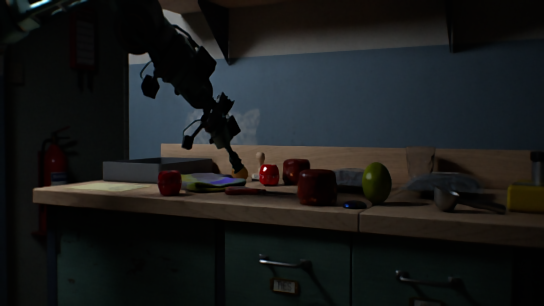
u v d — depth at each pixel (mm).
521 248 1036
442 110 1666
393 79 1730
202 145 2027
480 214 1121
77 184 1688
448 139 1660
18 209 2999
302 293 1219
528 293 1033
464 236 1052
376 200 1247
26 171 3043
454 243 1072
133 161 1935
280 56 1902
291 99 1888
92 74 3487
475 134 1626
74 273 1551
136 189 1556
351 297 1177
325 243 1191
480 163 1600
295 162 1670
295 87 1880
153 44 860
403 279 1083
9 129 2941
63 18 3267
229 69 1994
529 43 1555
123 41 857
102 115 3573
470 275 1060
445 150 1643
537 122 1552
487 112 1609
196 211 1325
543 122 1545
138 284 1450
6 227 2932
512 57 1576
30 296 3079
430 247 1092
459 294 1070
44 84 3147
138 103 2184
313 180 1235
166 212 1365
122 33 848
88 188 1562
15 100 2972
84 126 3431
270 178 1636
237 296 1293
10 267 2958
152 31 853
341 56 1804
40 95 3122
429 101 1682
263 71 1933
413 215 1107
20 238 3013
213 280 1345
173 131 2112
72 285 1556
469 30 1625
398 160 1706
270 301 1255
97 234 1509
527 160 1545
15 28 1352
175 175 1416
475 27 1618
